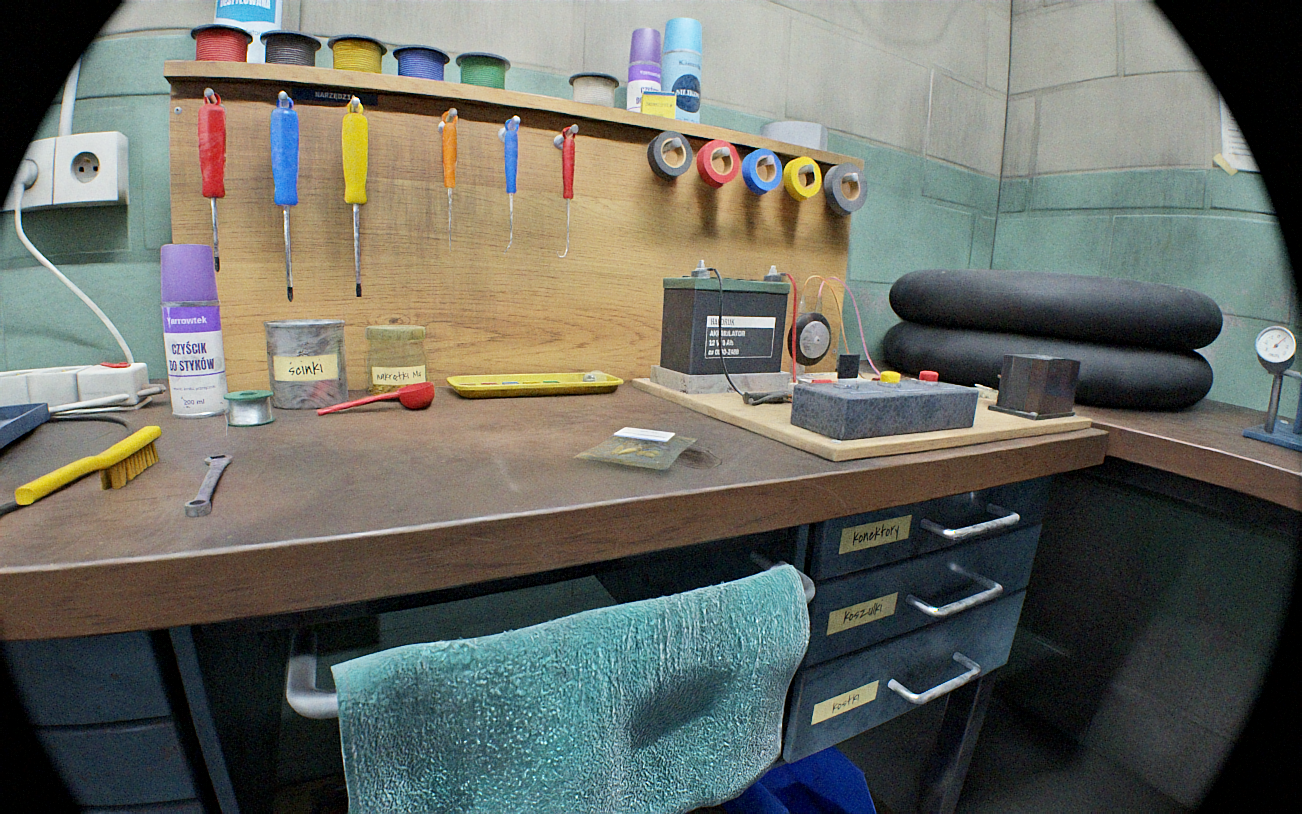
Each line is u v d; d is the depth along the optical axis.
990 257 1.394
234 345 0.607
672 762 0.360
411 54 0.632
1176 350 0.795
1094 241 1.170
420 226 0.664
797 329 0.787
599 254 0.768
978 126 1.276
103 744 0.278
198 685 0.309
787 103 1.039
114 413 0.515
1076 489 1.253
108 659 0.273
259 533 0.282
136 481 0.341
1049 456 0.570
